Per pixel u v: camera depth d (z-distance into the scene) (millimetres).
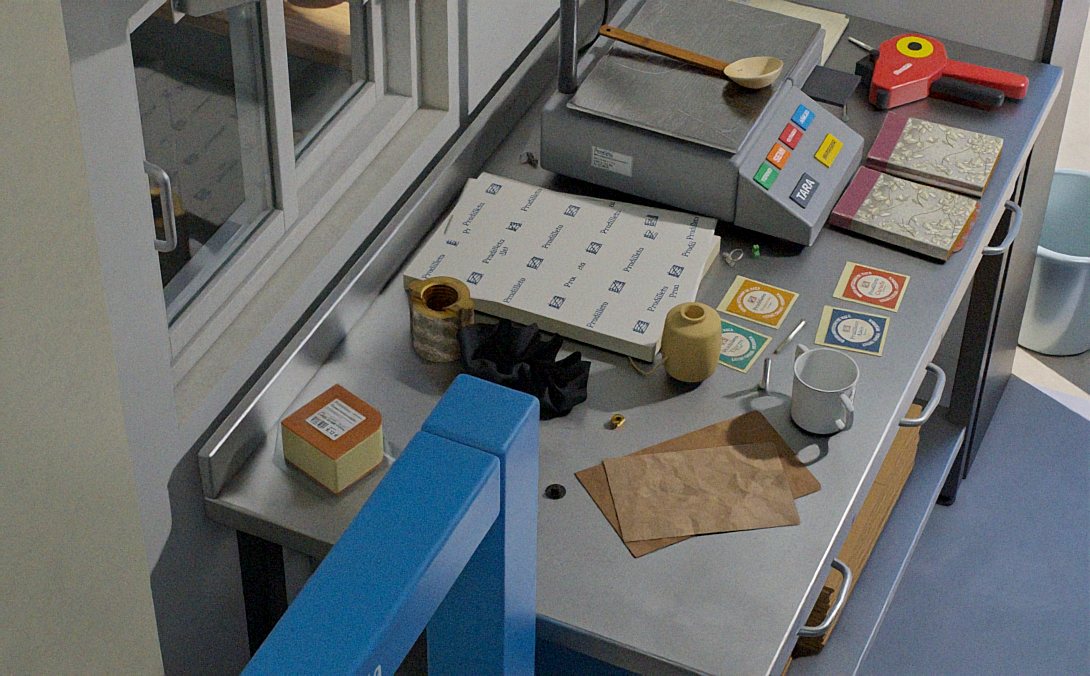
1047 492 3813
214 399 2532
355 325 2760
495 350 2710
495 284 2783
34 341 1957
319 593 1879
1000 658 3523
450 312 2666
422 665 3240
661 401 2658
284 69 2558
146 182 2331
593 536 2484
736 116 2891
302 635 1843
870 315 2783
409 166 2875
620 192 2979
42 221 1911
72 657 2203
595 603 2406
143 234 2261
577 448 2594
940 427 3646
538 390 2663
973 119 3120
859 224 2902
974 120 3118
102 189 2158
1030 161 3372
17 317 1919
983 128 3103
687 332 2620
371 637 1843
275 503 2518
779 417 2639
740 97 2925
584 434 2612
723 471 2562
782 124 2936
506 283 2785
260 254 2642
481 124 2978
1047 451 3892
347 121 2835
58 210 1930
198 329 2546
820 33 3072
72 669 2210
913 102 3150
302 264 2694
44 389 1998
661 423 2628
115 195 2185
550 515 2509
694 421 2632
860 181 2960
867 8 3334
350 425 2527
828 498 2535
